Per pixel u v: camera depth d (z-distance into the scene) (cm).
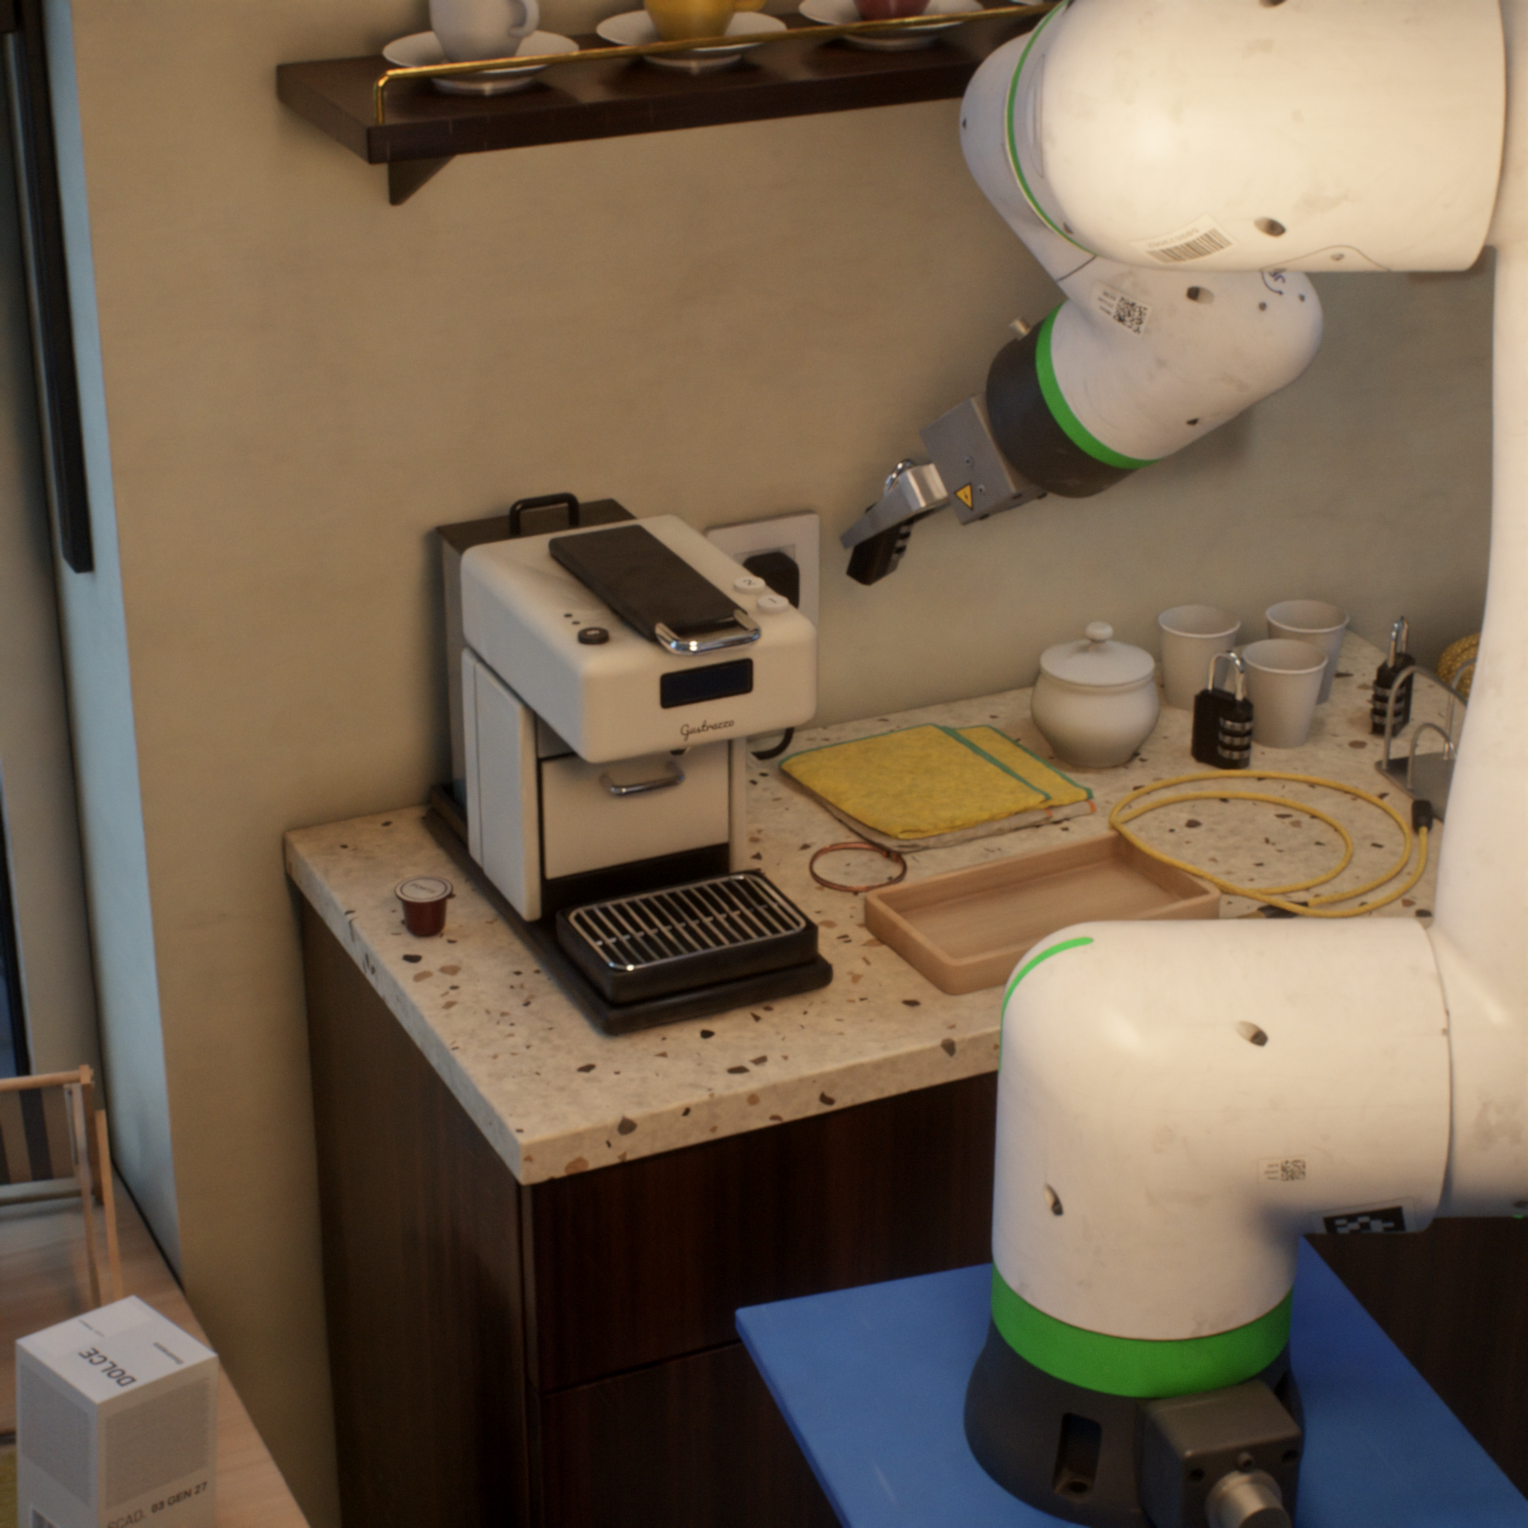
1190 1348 140.2
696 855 201.6
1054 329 178.8
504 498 212.2
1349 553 244.4
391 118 182.1
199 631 206.6
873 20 199.6
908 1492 145.6
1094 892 205.7
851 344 218.8
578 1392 189.6
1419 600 249.1
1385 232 127.7
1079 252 170.4
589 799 196.4
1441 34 125.0
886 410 222.0
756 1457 197.5
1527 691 134.3
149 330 197.4
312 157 197.6
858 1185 192.6
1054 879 207.4
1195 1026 135.8
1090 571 234.7
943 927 201.4
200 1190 222.9
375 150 181.1
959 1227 197.3
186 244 196.3
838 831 214.4
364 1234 217.3
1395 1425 150.1
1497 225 129.1
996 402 182.8
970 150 169.0
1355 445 240.6
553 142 185.5
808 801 218.5
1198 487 235.9
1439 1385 221.7
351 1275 222.6
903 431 223.3
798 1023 191.3
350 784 215.6
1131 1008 136.1
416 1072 198.7
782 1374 153.7
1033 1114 138.4
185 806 211.0
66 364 203.6
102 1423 187.2
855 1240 194.1
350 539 208.6
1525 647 134.2
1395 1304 216.6
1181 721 230.4
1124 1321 139.6
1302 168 125.5
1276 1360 144.0
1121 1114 135.7
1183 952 138.2
